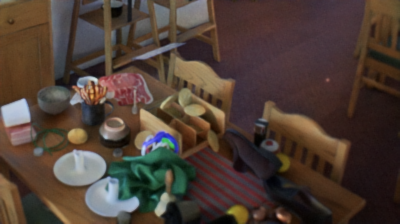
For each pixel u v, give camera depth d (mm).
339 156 2107
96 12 3896
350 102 3723
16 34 3200
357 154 3393
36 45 3323
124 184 1971
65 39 4053
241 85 4078
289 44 4672
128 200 1938
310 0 5521
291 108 3823
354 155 3384
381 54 3573
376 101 3919
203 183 2031
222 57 4451
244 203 1944
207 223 1771
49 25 3331
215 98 2549
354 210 1928
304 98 3938
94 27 4201
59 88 2458
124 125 2213
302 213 1841
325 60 4435
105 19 3622
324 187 2025
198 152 2189
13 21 3123
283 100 3910
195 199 1957
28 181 2027
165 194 1890
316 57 4477
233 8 5316
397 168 3282
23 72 3319
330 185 2035
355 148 3444
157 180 1967
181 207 1792
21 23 3200
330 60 4436
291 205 1887
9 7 3119
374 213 2955
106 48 3662
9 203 1889
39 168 2091
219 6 5352
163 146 2201
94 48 4262
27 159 2136
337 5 5421
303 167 2121
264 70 4278
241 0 5493
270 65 4349
